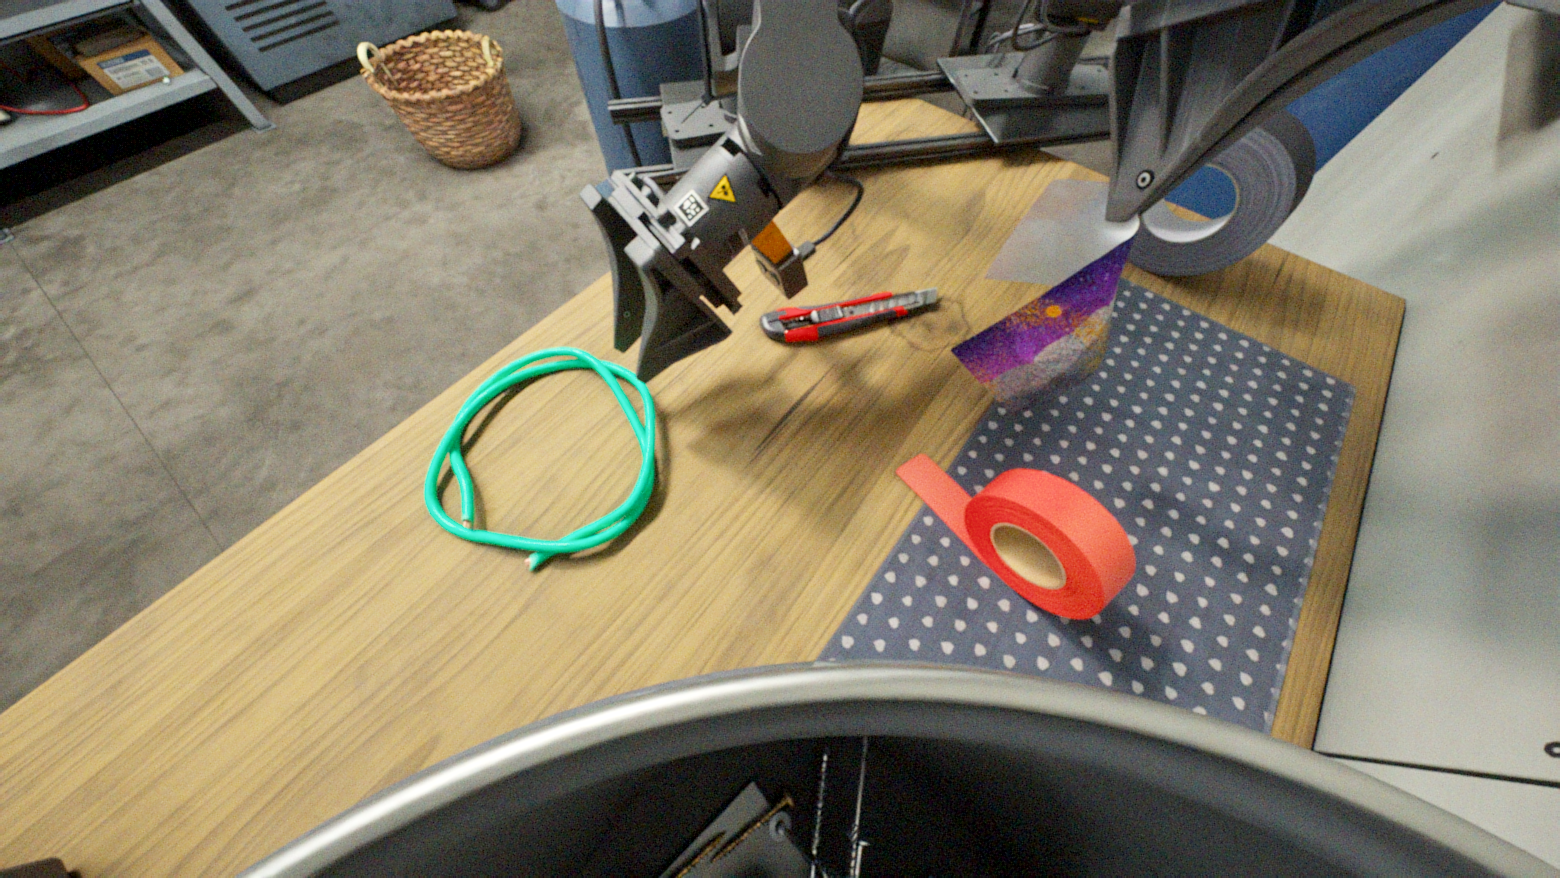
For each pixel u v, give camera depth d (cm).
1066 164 57.5
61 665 107.7
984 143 56.6
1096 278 25.2
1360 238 64.4
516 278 167.0
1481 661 25.4
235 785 27.7
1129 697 6.3
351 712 29.5
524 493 36.5
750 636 31.8
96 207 181.8
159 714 29.3
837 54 20.9
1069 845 16.1
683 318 32.5
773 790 27.1
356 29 218.4
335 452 133.9
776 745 28.0
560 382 41.4
